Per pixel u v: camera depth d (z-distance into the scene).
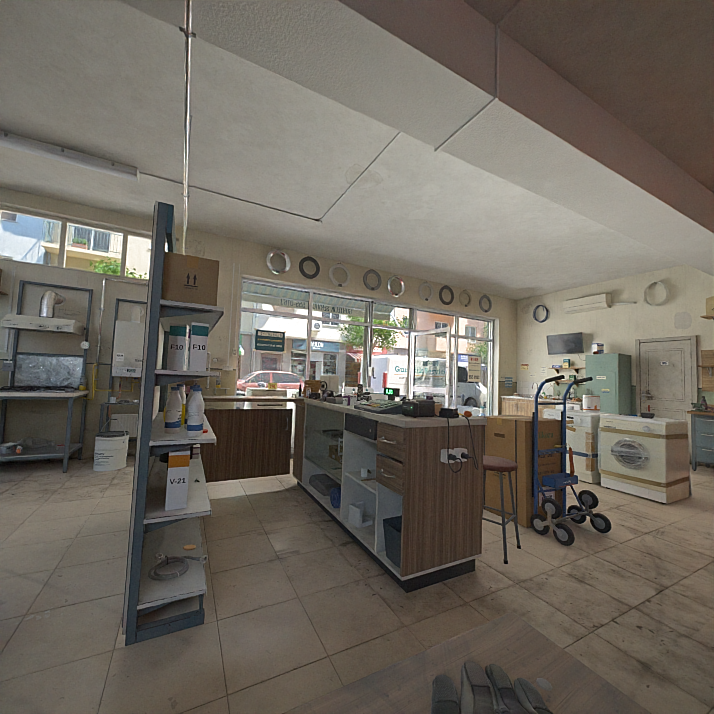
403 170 3.322
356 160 3.198
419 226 4.517
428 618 1.621
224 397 3.051
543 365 7.549
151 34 2.073
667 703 1.229
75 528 2.384
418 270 6.326
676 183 3.061
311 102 2.541
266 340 5.524
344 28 1.571
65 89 2.510
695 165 3.080
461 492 1.987
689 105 2.436
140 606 1.416
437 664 0.365
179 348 1.647
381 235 4.847
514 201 3.807
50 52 2.219
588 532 2.648
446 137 2.246
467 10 1.834
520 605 1.742
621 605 1.774
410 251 5.407
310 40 1.633
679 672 1.366
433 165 3.227
